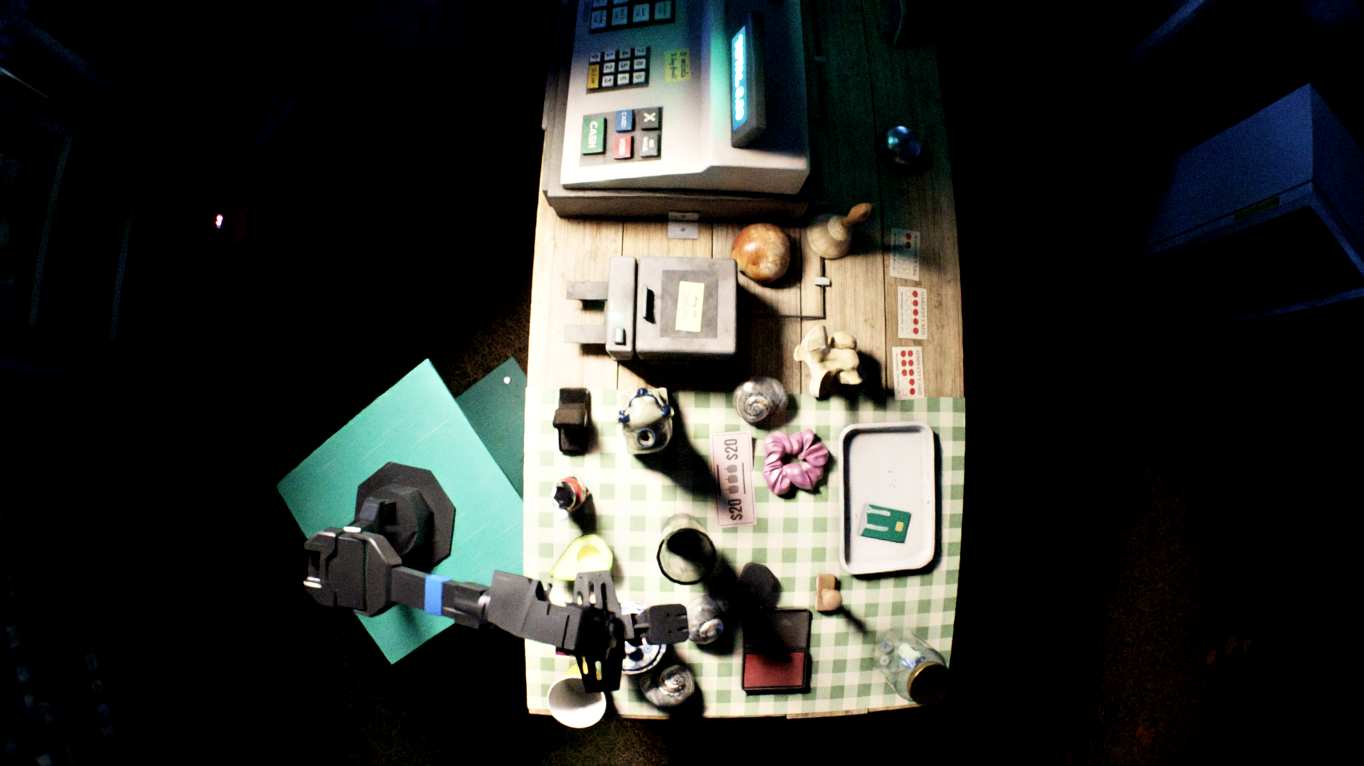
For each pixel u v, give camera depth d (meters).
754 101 0.810
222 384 1.757
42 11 1.893
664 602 1.039
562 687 0.989
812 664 1.036
